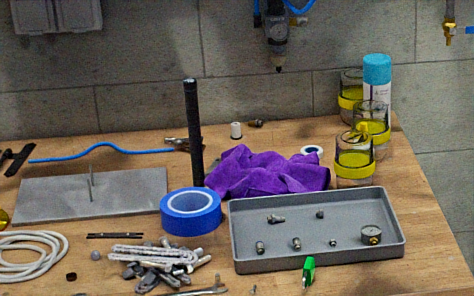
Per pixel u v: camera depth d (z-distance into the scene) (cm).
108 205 201.8
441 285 180.5
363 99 226.0
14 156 221.0
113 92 228.1
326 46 233.5
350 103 231.9
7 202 204.3
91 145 226.7
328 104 240.7
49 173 215.1
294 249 189.6
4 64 219.9
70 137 230.0
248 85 234.1
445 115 248.8
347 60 236.2
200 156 206.9
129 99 229.7
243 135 231.9
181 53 227.0
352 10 230.5
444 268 185.3
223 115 236.4
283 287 179.4
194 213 192.8
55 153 223.1
